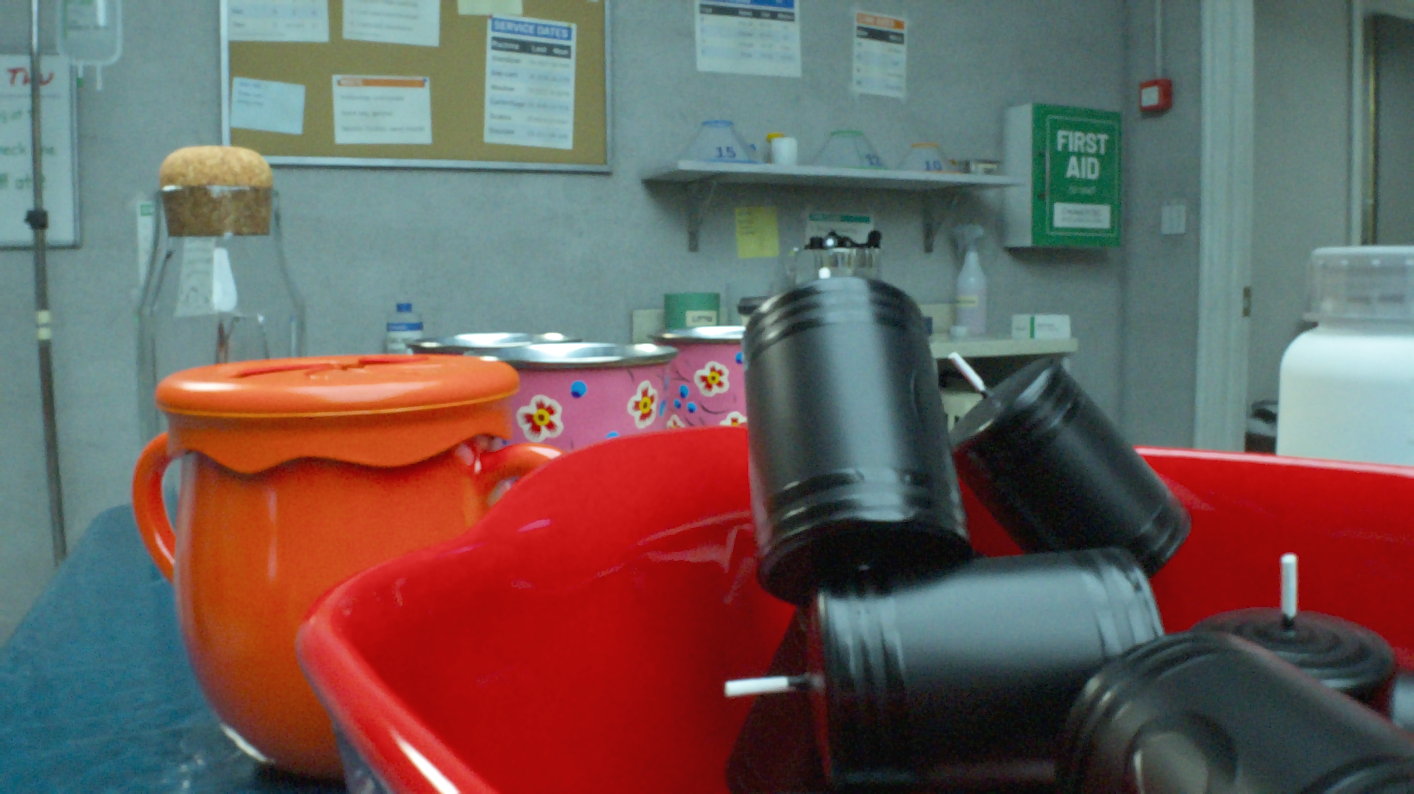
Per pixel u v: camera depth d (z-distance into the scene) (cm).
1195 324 291.5
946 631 14.3
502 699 17.2
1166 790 10.0
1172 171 296.1
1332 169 356.0
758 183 261.2
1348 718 9.5
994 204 293.1
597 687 18.9
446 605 16.4
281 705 22.1
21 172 193.6
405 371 24.1
